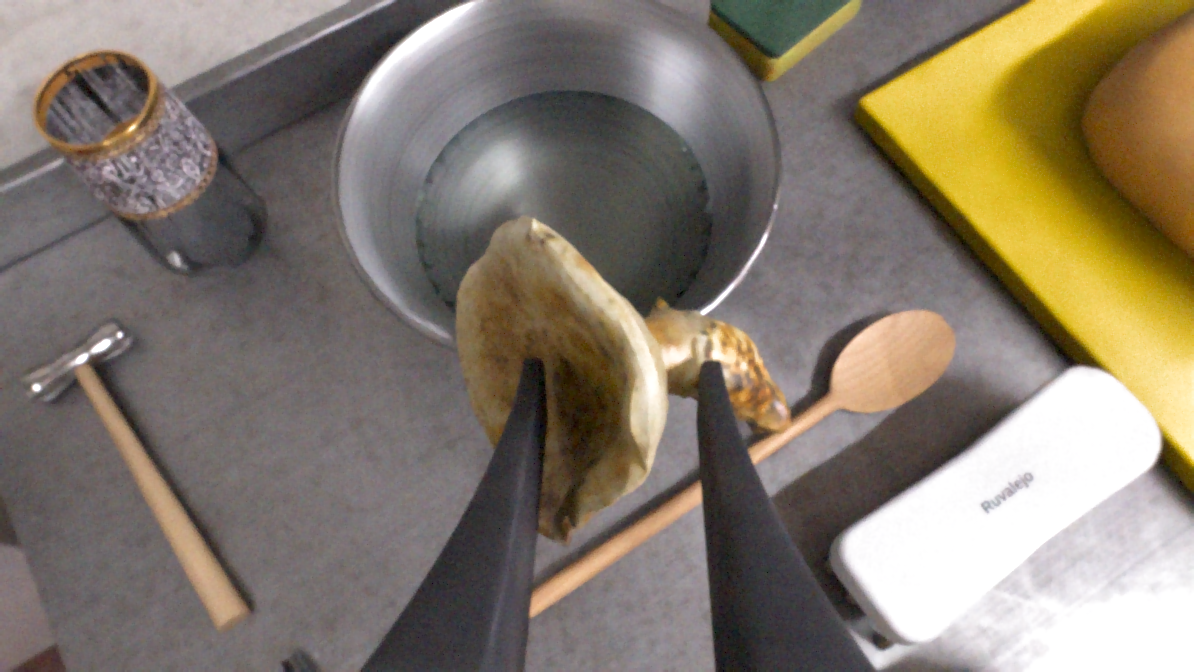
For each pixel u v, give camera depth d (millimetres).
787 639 107
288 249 561
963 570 421
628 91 541
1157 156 479
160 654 470
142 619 477
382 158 498
